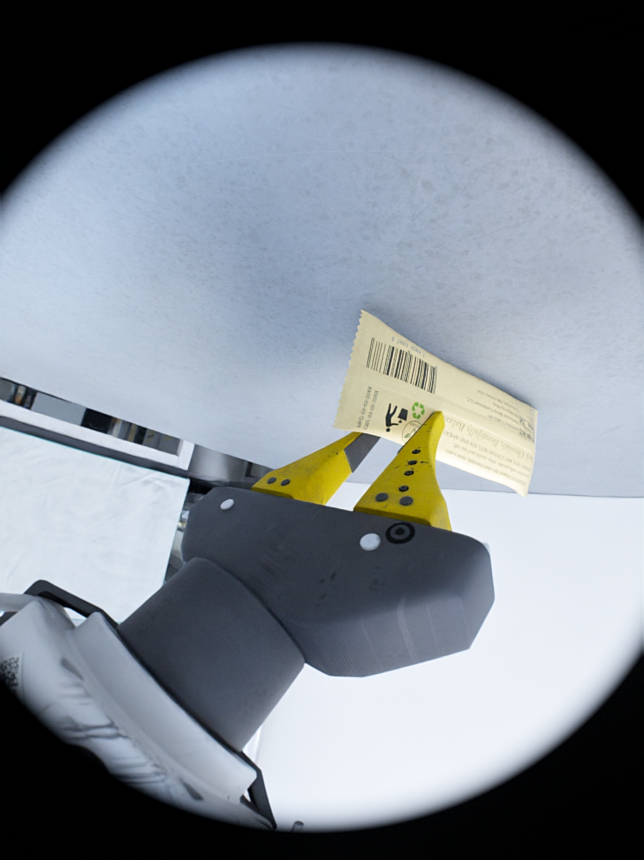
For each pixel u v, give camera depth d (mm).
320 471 155
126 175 114
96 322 241
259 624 84
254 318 199
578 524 449
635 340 140
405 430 174
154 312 213
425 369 178
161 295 193
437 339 182
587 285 121
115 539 1219
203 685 72
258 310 190
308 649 88
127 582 1227
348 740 578
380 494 119
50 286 200
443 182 98
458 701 479
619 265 106
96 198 127
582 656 389
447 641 80
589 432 250
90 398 491
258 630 83
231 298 184
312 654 88
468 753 437
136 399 440
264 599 90
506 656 458
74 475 1142
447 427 182
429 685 519
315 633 80
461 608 75
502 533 522
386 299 160
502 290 137
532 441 217
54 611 85
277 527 116
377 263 139
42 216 139
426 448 141
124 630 81
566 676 394
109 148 103
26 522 1023
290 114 87
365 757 543
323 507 117
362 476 667
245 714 76
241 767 66
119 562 1221
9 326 276
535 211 99
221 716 72
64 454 1119
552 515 478
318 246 136
